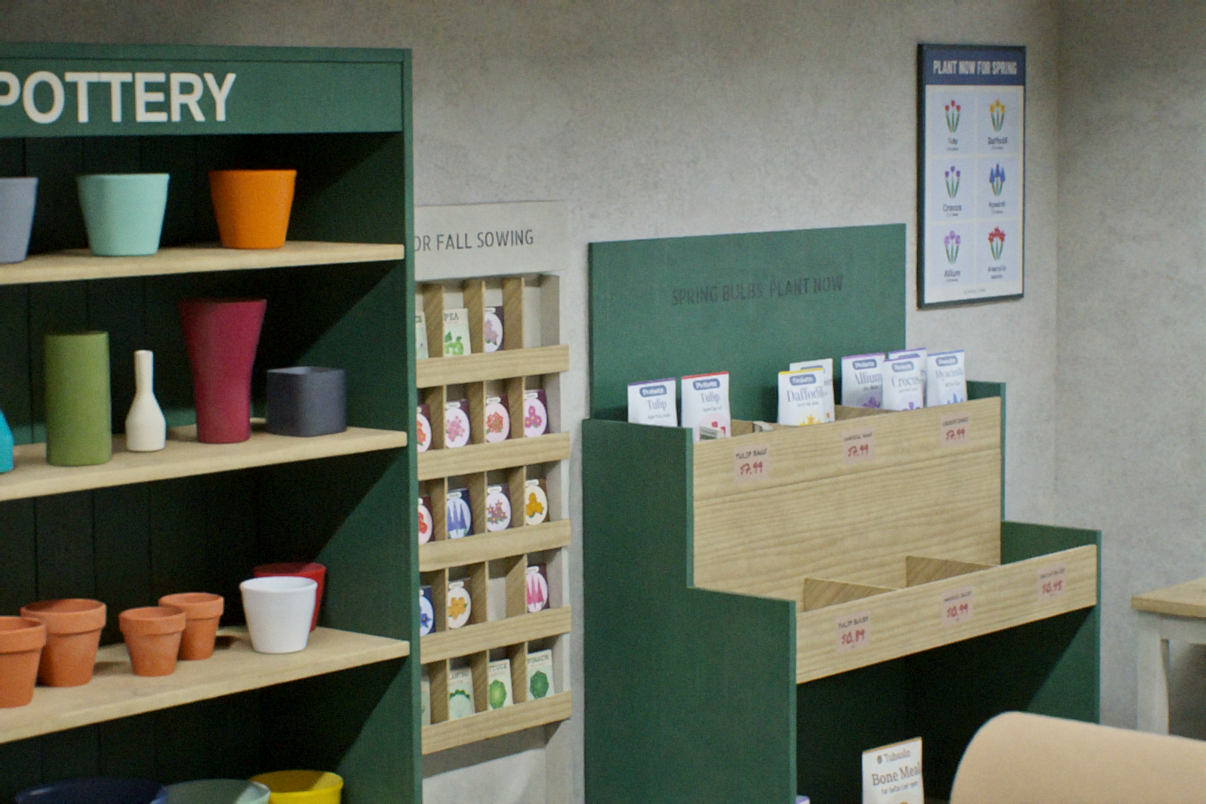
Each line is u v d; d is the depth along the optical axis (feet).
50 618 13.429
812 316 19.209
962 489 19.300
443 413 16.247
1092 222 21.452
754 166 18.700
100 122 12.894
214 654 14.358
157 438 13.761
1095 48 21.309
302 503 15.130
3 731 12.683
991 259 20.882
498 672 16.890
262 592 14.254
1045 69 21.402
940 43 20.293
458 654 16.438
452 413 16.433
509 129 16.839
